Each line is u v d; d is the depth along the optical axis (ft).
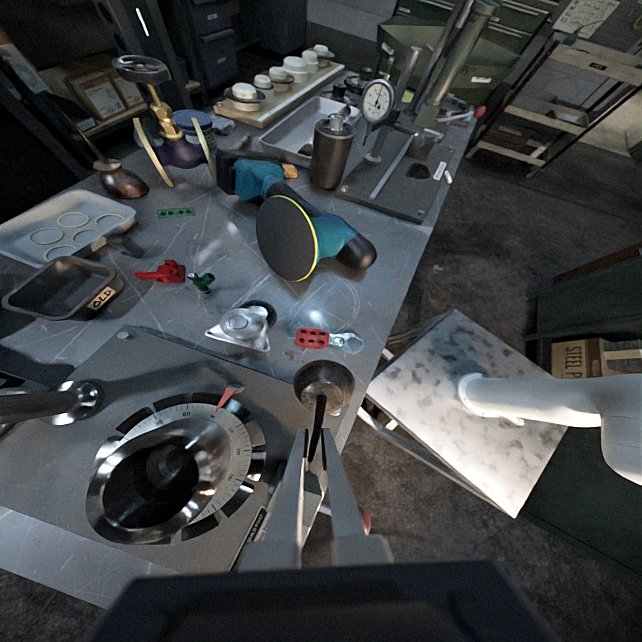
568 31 7.273
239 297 1.164
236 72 7.388
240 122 1.867
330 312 1.194
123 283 1.094
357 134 2.024
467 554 3.071
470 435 1.548
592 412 1.019
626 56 5.525
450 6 6.680
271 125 1.907
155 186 1.429
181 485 0.661
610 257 4.648
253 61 8.928
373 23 8.471
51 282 1.001
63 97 4.641
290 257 1.054
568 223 6.833
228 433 0.733
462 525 3.206
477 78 3.247
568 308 4.148
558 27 7.265
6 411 0.587
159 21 3.530
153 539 0.490
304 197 1.565
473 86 3.374
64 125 4.628
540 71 8.235
